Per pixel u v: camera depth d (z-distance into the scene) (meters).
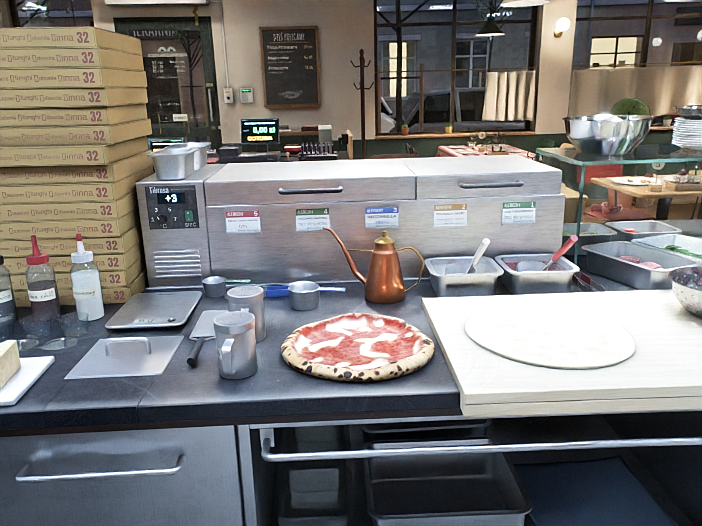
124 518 1.082
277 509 1.334
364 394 1.007
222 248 1.551
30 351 1.214
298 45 6.379
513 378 1.007
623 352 1.069
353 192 1.527
